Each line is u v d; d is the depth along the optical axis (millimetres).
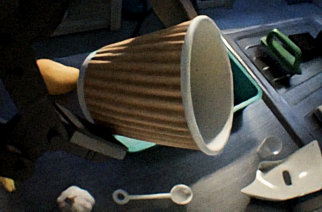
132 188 321
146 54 89
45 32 58
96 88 97
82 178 308
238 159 407
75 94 434
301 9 3168
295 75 646
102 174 326
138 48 95
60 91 398
